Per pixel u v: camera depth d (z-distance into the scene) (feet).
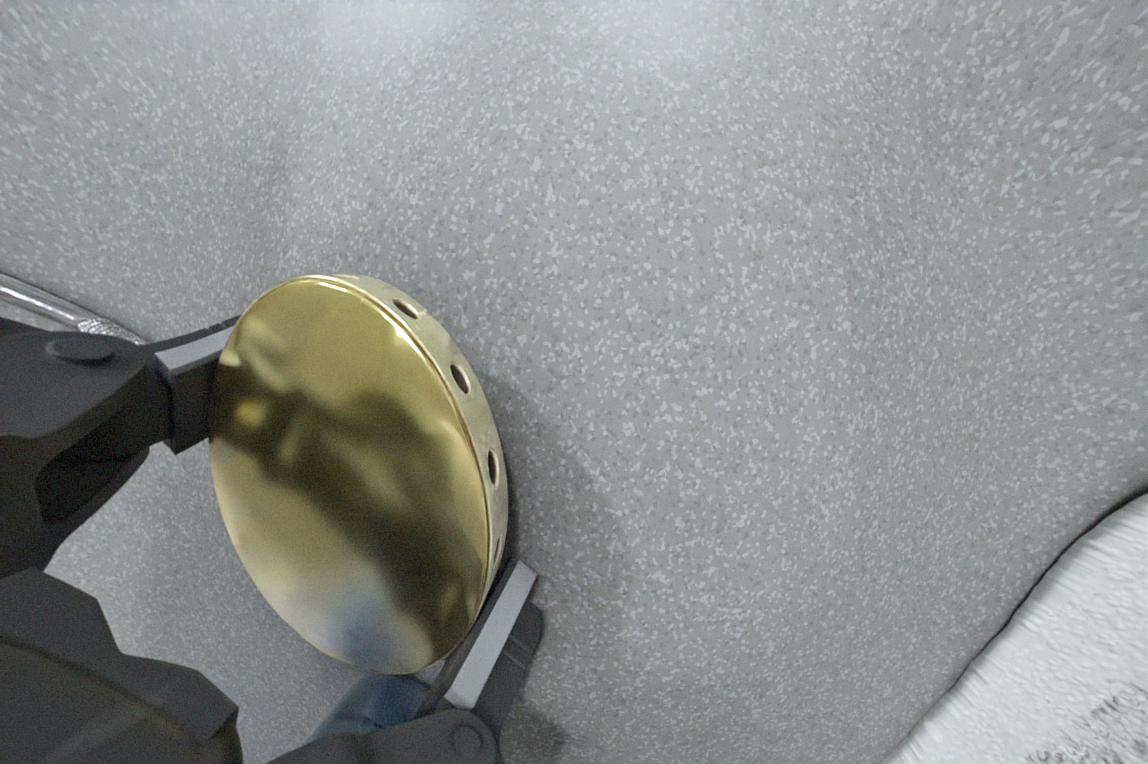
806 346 0.329
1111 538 0.320
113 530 0.434
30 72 0.340
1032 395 0.313
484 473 0.252
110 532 0.435
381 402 0.242
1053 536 0.335
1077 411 0.313
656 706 0.398
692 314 0.333
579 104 0.312
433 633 0.269
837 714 0.390
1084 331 0.301
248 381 0.249
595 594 0.379
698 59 0.297
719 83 0.299
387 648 0.276
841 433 0.337
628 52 0.301
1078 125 0.276
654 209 0.322
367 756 0.167
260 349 0.245
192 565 0.434
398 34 0.308
